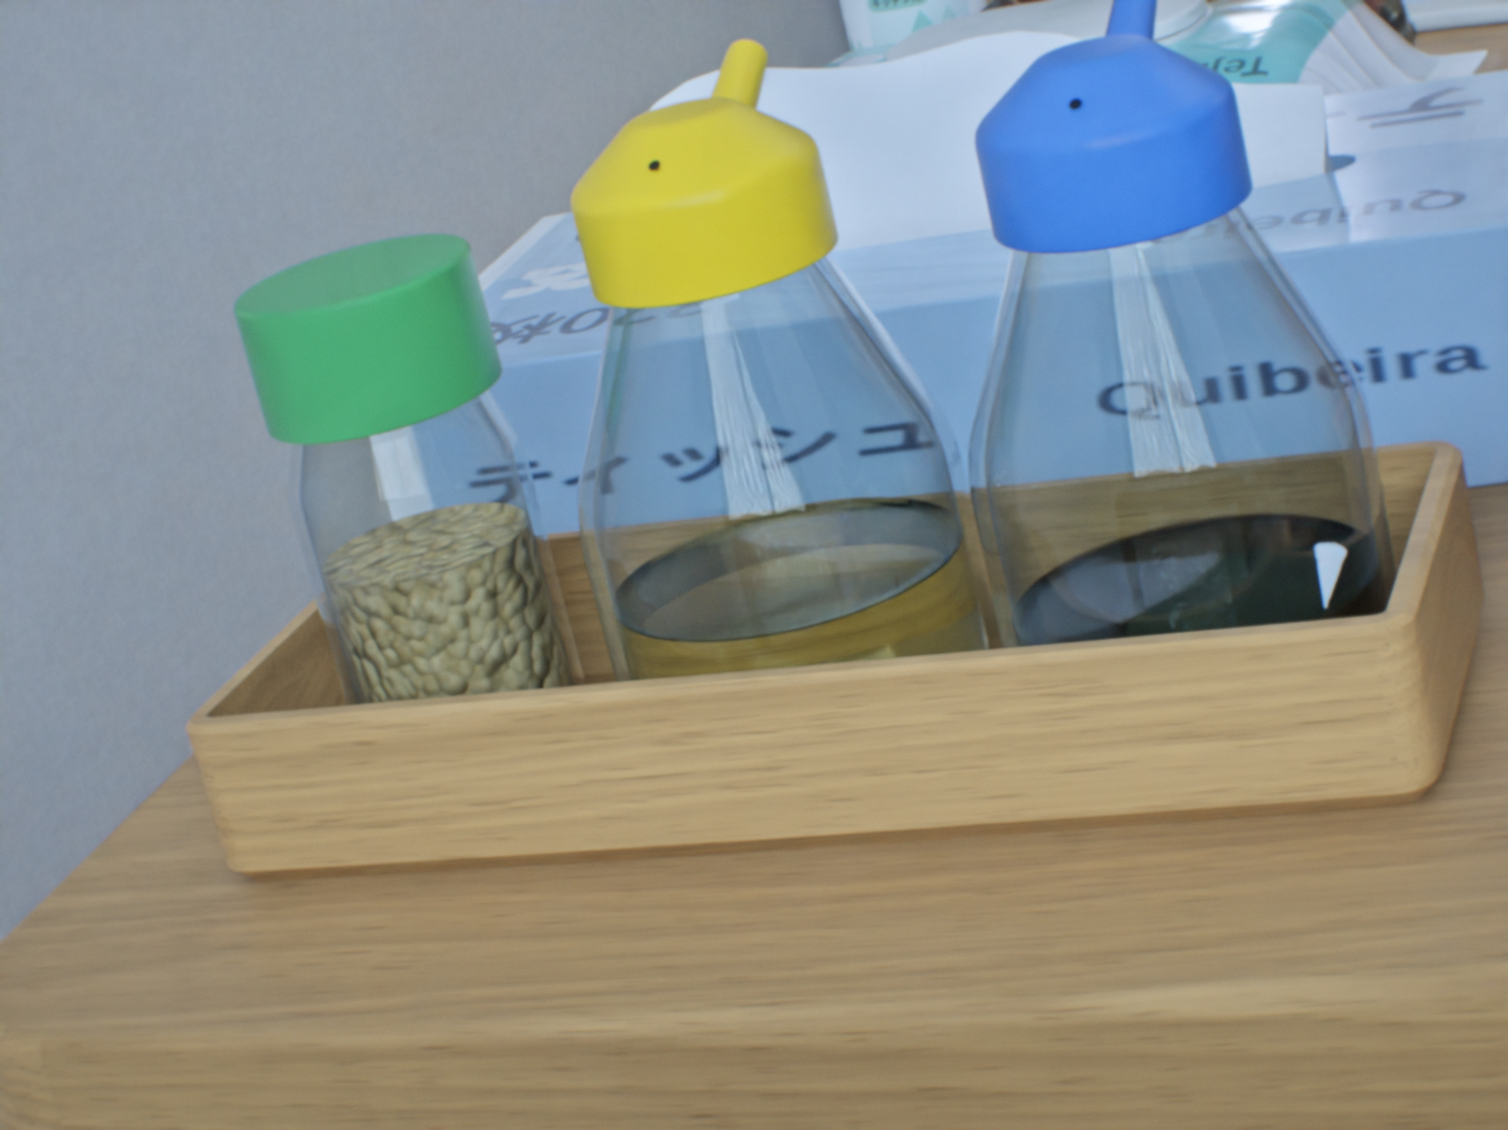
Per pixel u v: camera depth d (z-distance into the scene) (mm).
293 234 1148
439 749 496
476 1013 459
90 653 1001
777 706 474
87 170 1022
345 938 494
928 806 473
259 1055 470
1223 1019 417
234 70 1117
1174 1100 425
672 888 485
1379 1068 413
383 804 503
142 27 1061
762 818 483
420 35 1257
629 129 479
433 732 495
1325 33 751
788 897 473
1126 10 480
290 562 1126
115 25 1045
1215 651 449
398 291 494
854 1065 438
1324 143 602
